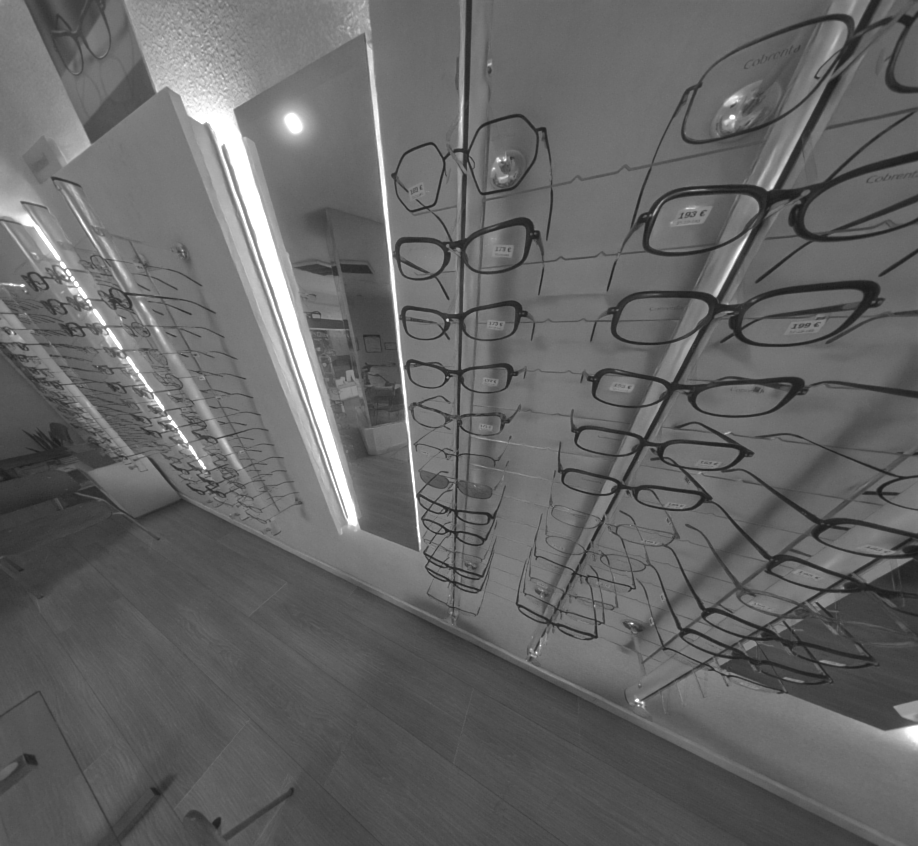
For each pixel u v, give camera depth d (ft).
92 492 7.955
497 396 1.458
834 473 1.023
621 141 0.823
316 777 2.834
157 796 2.677
